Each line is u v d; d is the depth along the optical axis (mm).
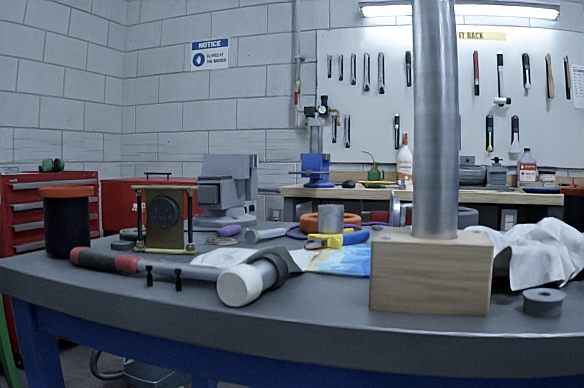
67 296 515
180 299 474
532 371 350
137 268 551
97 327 553
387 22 2598
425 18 439
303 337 419
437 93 440
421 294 430
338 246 745
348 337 405
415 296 432
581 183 2267
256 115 2898
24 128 2373
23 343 601
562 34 2236
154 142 3156
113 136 3162
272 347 429
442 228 447
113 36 3071
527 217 2403
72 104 2744
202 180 1004
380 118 2627
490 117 2399
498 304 444
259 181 2916
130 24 3186
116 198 2536
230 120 2958
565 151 2288
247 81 2905
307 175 2069
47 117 2541
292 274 595
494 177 2125
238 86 2927
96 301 499
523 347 353
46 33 2451
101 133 3043
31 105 2406
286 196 2213
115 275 561
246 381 486
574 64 2226
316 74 2758
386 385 436
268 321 429
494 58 2391
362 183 2335
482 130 2443
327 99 2664
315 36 2745
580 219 746
